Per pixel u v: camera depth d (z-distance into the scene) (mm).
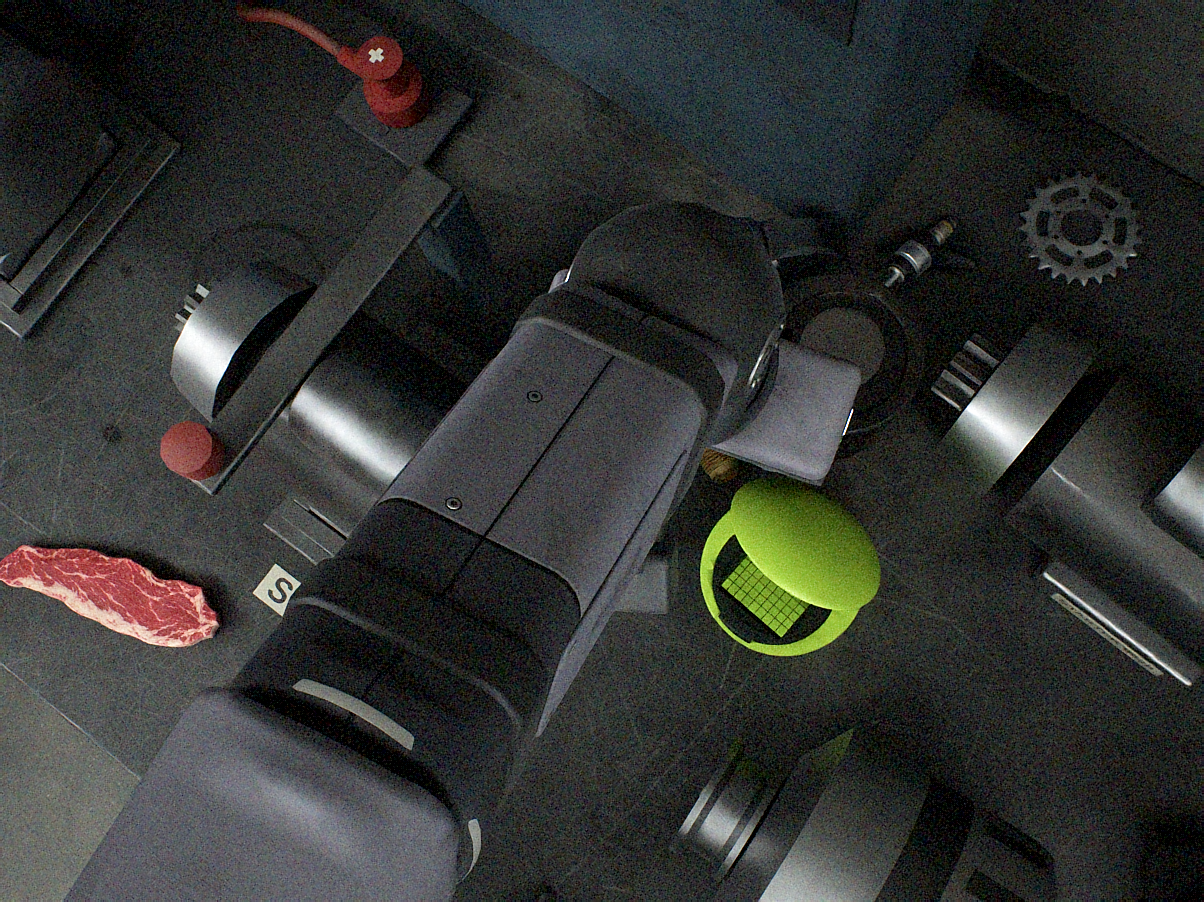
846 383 559
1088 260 858
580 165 899
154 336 899
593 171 898
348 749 293
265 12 900
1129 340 846
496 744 313
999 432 728
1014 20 844
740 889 671
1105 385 725
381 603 323
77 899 282
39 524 880
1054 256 861
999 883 652
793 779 692
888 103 693
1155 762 795
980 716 808
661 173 893
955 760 805
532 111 910
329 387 693
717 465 830
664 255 428
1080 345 744
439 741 303
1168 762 795
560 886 809
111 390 894
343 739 299
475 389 381
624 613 838
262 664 310
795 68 697
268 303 763
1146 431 710
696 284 426
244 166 919
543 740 826
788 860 650
